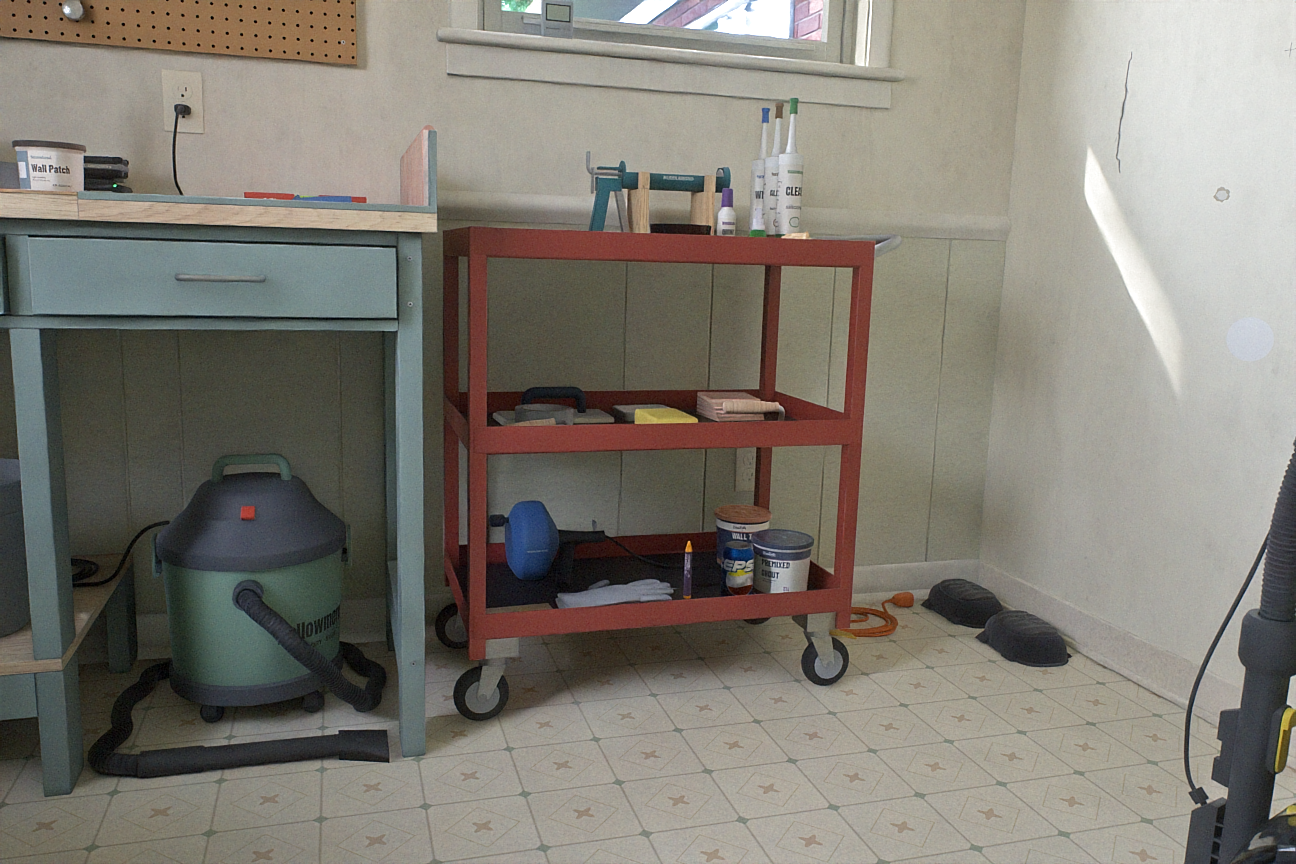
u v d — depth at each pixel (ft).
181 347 6.621
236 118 6.502
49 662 4.980
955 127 7.966
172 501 6.763
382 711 6.138
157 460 6.694
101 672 6.572
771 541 6.629
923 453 8.362
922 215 7.978
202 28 6.296
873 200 7.870
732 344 7.720
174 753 5.305
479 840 4.824
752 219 7.164
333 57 6.536
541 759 5.614
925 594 8.507
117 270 4.723
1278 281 5.880
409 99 6.780
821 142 7.668
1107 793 5.431
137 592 6.795
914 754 5.799
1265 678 3.341
